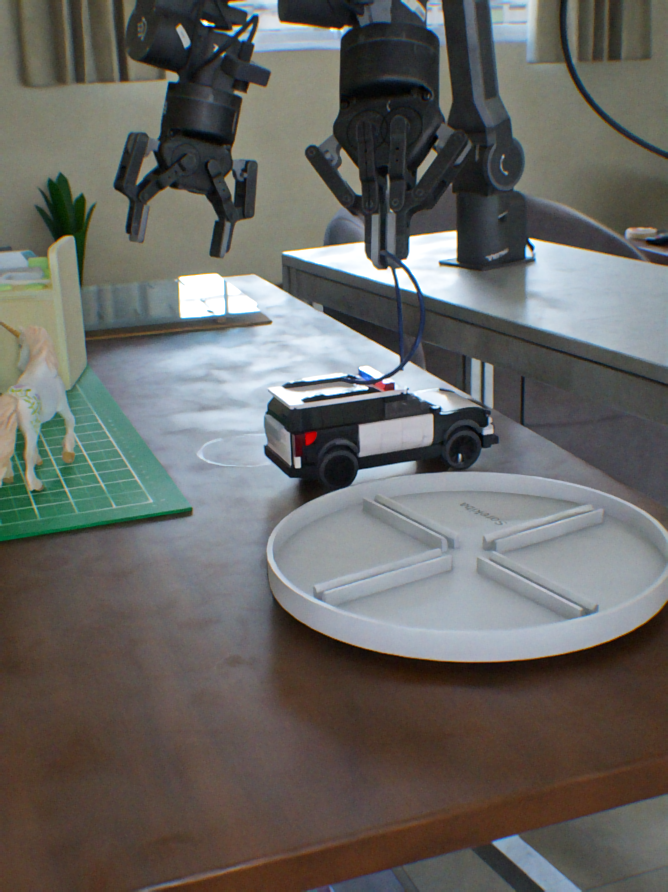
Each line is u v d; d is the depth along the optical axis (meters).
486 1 1.380
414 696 0.584
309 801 0.506
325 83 4.797
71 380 1.114
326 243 2.521
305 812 0.499
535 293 1.324
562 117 5.194
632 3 5.004
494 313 1.237
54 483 0.879
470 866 1.607
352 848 0.484
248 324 1.358
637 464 2.415
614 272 1.424
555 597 0.633
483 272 1.450
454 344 1.307
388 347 2.340
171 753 0.544
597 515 0.744
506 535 0.720
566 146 5.240
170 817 0.499
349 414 0.847
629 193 5.415
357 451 0.848
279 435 0.840
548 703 0.574
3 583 0.723
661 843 1.638
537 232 2.850
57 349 1.101
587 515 0.739
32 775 0.531
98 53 4.383
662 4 5.202
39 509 0.831
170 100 1.190
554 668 0.605
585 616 0.604
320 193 4.921
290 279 1.634
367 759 0.534
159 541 0.777
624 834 1.659
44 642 0.650
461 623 0.628
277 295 1.511
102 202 4.632
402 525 0.745
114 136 4.577
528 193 5.243
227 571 0.729
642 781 0.529
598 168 5.325
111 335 1.320
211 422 1.016
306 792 0.512
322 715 0.571
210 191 1.231
